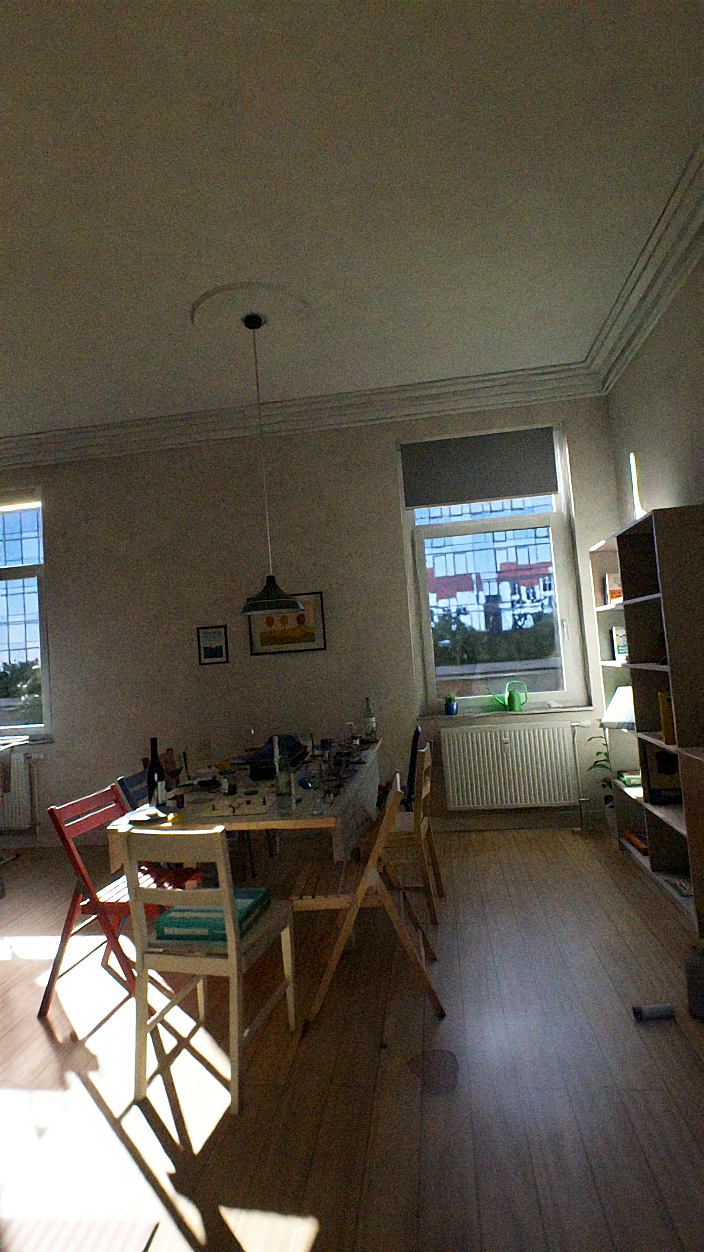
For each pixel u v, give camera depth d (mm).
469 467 4731
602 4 1939
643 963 2546
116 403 4554
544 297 3578
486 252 3125
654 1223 1426
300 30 1947
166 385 4326
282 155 2426
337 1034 2227
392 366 4300
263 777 3113
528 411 4663
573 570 4686
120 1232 1502
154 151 2361
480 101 2252
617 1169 1578
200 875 2794
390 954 2784
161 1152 1747
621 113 2351
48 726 5161
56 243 2822
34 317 3388
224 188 2572
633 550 3401
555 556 4690
